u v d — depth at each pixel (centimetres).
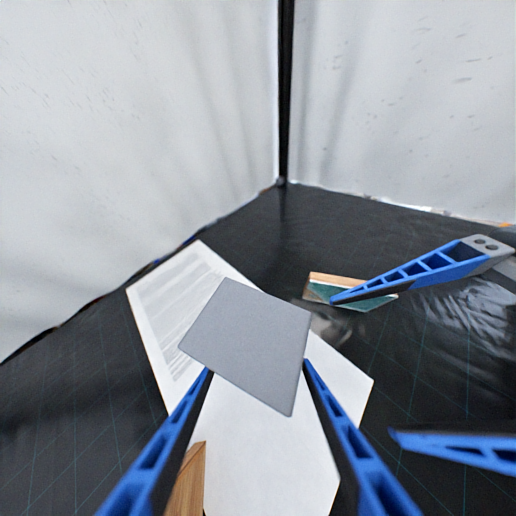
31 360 31.2
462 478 15.6
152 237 43.1
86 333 33.9
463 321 25.3
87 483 18.8
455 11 25.9
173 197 43.9
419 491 15.4
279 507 16.0
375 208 51.1
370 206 52.3
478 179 37.1
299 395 22.1
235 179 58.1
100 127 26.7
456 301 27.7
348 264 36.9
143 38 25.4
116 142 29.2
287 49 41.2
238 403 22.4
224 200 57.6
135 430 21.7
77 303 38.4
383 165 48.0
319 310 30.3
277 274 37.9
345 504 15.5
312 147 58.2
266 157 63.6
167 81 30.2
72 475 19.4
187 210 49.9
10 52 18.1
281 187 73.0
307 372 8.7
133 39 25.0
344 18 34.2
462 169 37.6
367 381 22.0
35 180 24.4
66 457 20.6
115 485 18.4
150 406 23.4
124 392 25.2
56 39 20.1
